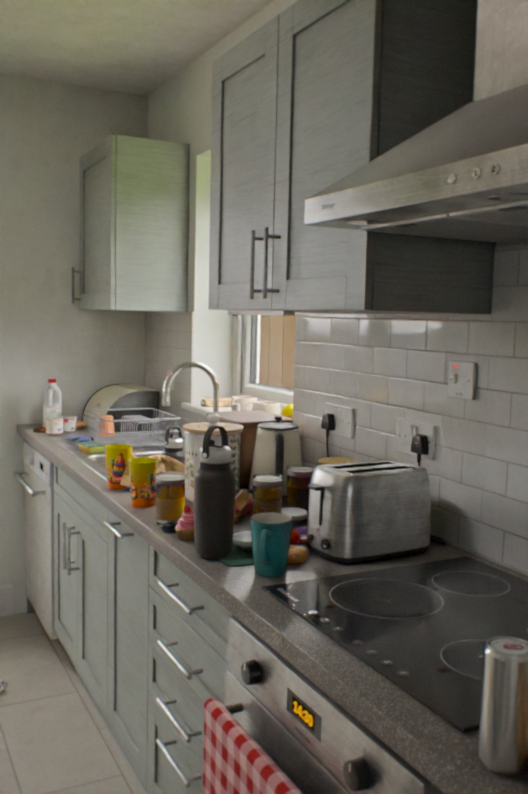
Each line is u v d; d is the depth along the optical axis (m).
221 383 3.395
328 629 1.308
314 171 1.744
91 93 3.657
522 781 0.897
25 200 3.574
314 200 1.446
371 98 1.527
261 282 1.974
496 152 1.026
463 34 1.607
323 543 1.686
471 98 1.632
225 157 2.174
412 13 1.547
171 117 3.500
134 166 3.200
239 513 1.978
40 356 3.674
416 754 0.979
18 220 3.569
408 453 1.976
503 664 0.892
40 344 3.668
